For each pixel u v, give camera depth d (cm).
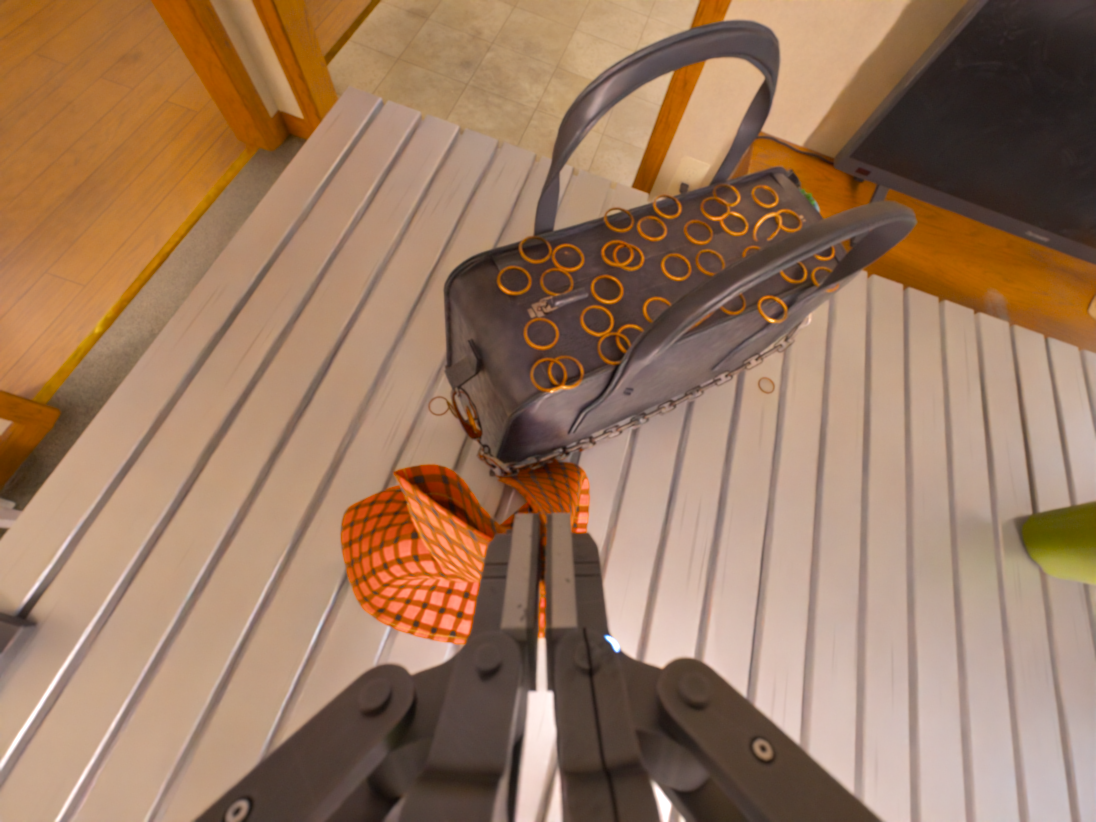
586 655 7.4
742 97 100.6
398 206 49.2
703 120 107.8
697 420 45.7
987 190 86.7
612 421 39.2
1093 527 40.6
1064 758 40.2
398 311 44.7
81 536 34.7
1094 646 44.4
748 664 38.3
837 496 45.2
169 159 140.6
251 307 42.5
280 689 32.6
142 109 145.6
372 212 48.4
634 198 55.2
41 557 33.1
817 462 46.3
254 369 40.4
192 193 137.7
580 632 8.0
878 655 40.3
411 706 6.9
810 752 36.6
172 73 152.6
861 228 17.5
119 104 144.8
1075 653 43.3
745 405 47.3
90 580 33.1
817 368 50.5
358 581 33.4
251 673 32.7
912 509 46.2
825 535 43.5
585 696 6.9
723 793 7.3
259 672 32.7
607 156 171.6
